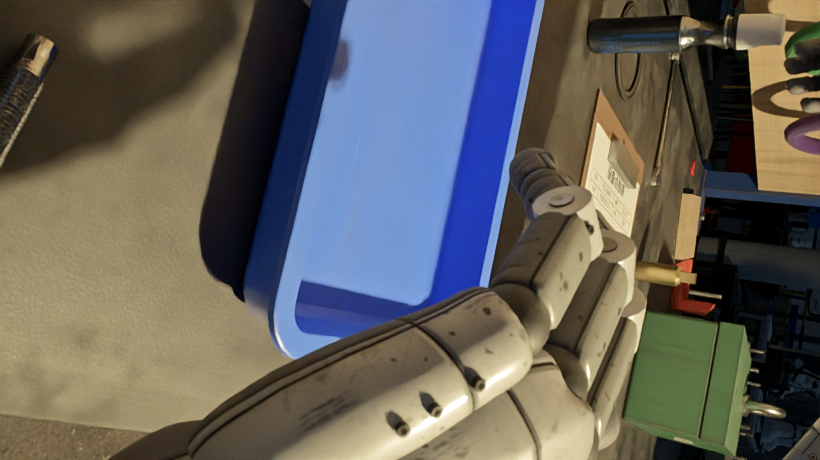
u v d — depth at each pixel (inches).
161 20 8.96
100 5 8.20
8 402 7.80
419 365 4.46
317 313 12.15
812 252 138.48
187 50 9.38
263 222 10.56
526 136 20.11
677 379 35.03
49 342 8.15
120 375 9.07
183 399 10.07
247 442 4.16
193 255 9.91
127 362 9.15
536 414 4.87
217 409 4.43
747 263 143.40
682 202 43.16
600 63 25.43
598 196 26.75
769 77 34.23
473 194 15.75
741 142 194.75
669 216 40.52
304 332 10.14
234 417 4.28
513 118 15.74
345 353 4.53
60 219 8.09
